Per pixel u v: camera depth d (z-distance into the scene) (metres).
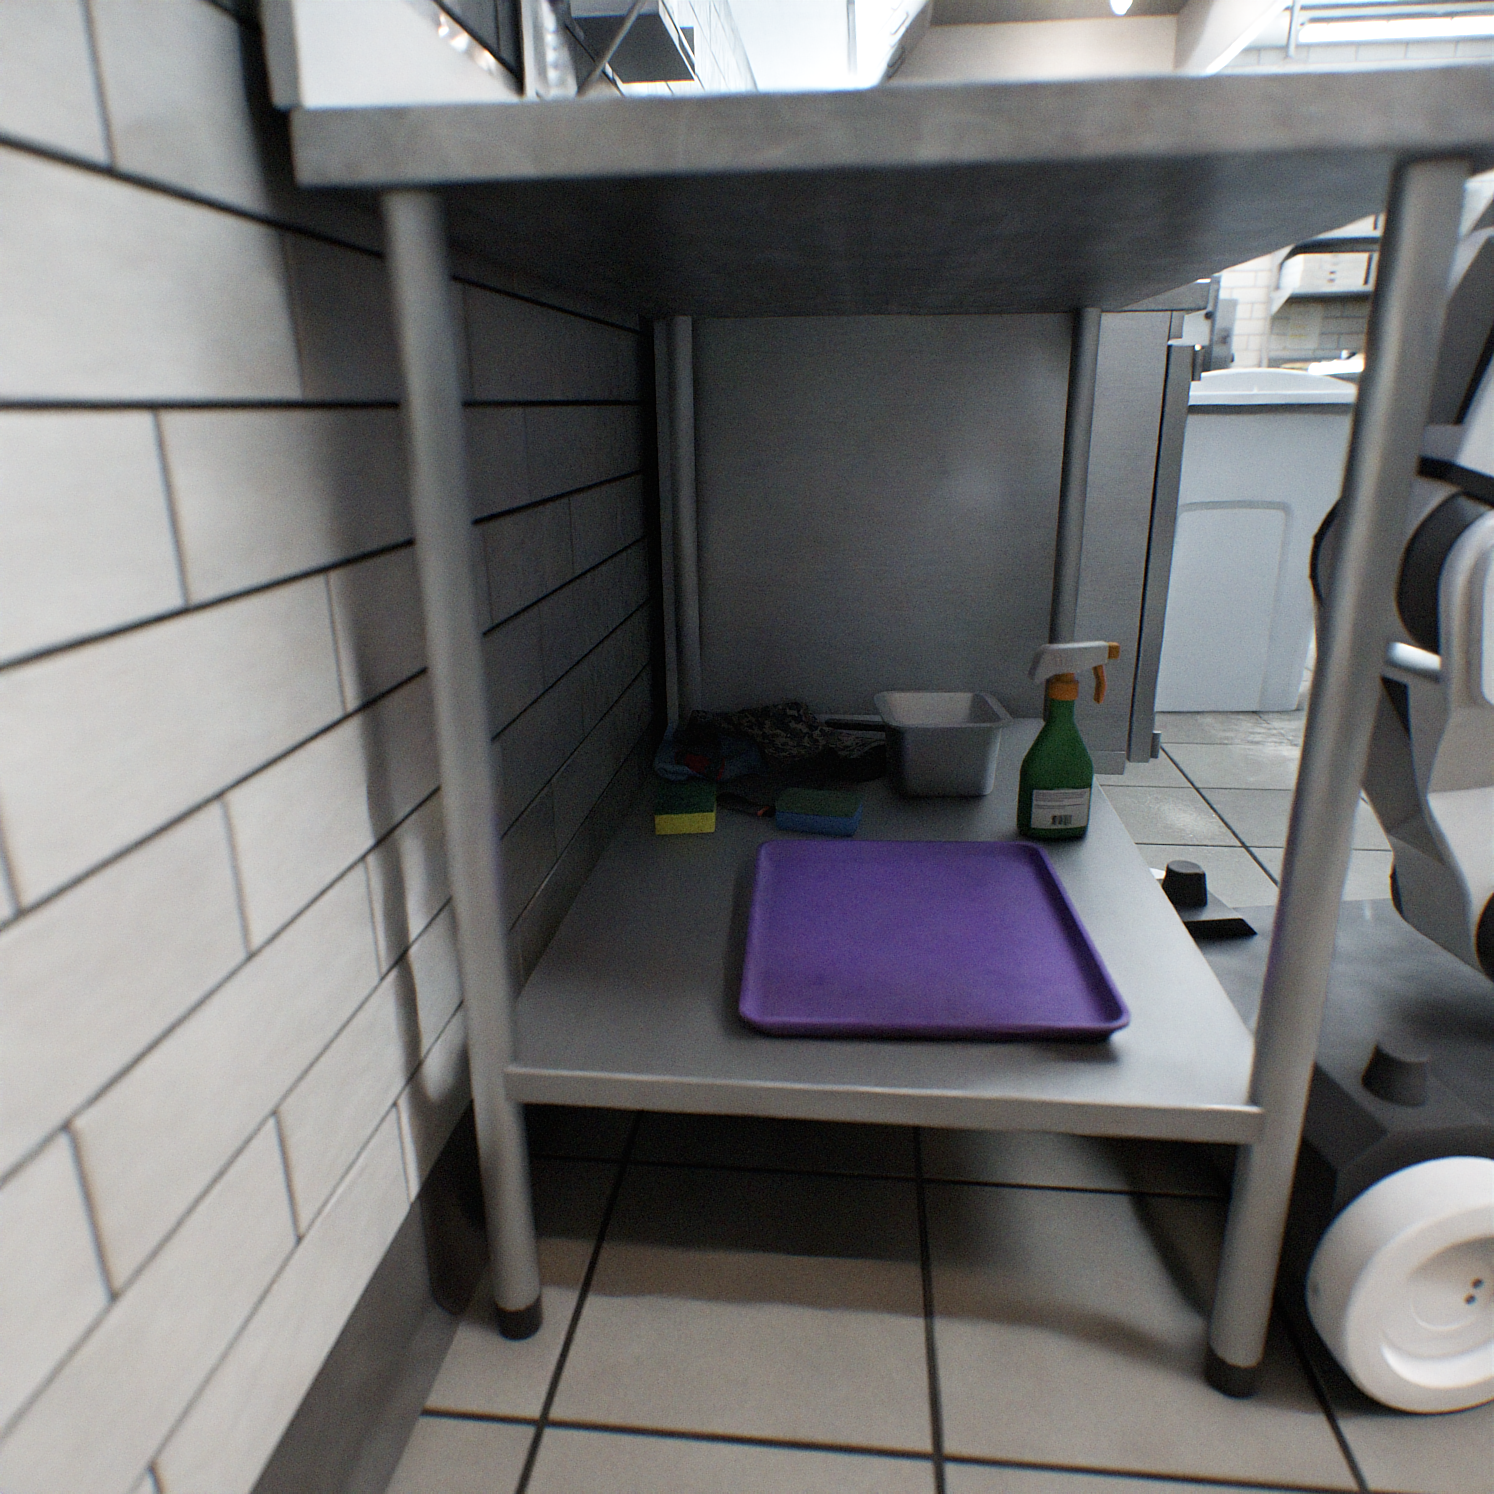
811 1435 0.813
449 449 0.682
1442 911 1.009
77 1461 0.497
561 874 1.289
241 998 0.621
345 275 0.726
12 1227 0.455
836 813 1.244
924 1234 1.009
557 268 0.994
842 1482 0.777
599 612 1.447
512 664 1.091
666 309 1.441
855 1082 0.800
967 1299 0.934
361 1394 0.786
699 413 1.668
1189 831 1.936
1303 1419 0.820
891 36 4.918
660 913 1.068
